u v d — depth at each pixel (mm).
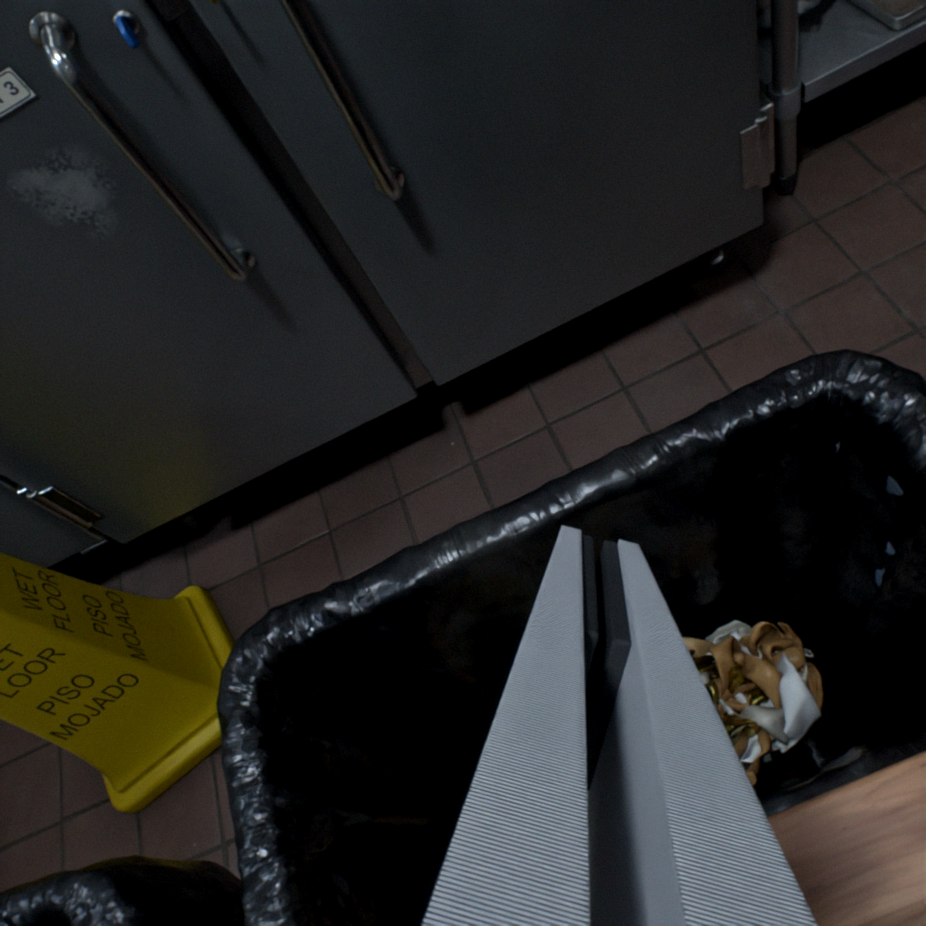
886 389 486
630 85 1048
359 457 1639
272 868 471
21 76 820
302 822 503
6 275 983
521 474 1490
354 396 1347
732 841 52
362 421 1402
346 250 1190
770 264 1533
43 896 522
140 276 1043
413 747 712
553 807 51
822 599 763
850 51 1397
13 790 1525
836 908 302
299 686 581
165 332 1124
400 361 1382
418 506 1532
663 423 1443
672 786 56
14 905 528
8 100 831
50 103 848
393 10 883
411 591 533
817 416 517
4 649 1104
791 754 879
